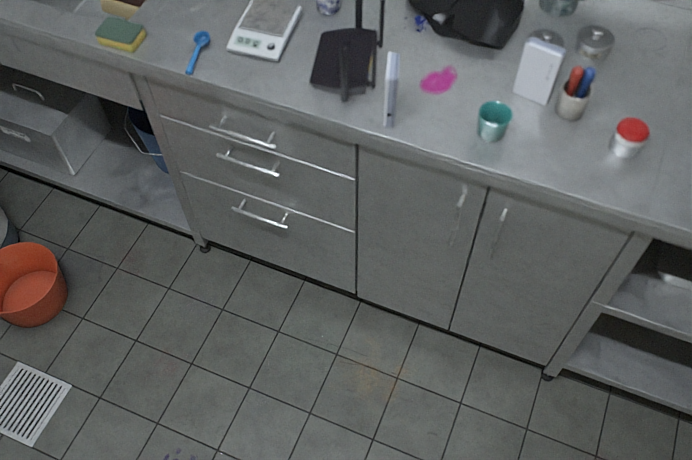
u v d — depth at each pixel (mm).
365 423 1977
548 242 1486
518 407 1997
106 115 2467
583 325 1705
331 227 1810
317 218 1810
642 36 1544
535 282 1631
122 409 2008
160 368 2076
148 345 2117
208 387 2041
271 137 1558
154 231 2347
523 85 1421
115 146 2388
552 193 1327
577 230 1414
